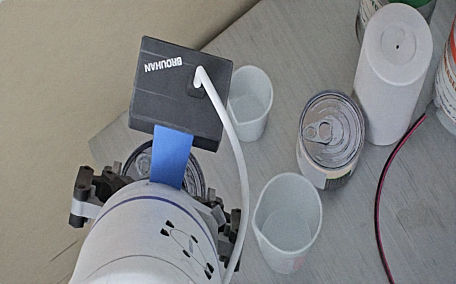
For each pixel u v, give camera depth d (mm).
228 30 1448
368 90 1316
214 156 1406
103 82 1453
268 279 1368
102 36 1363
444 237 1381
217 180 1398
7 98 1316
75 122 1481
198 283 701
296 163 1404
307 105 1360
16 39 1237
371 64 1275
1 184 1466
